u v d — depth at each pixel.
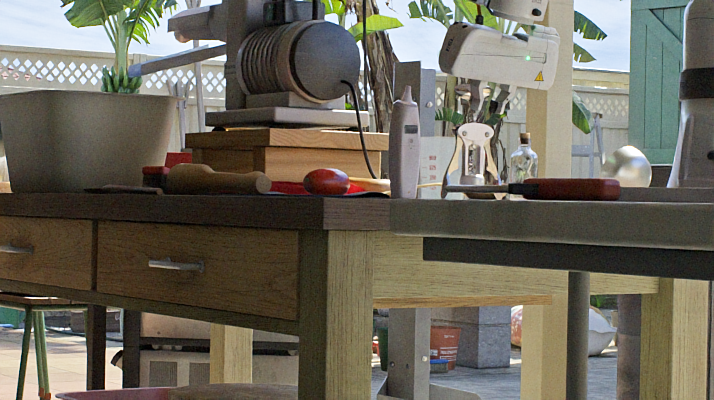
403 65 4.426
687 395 2.358
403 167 2.187
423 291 2.140
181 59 3.166
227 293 2.244
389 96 11.430
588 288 1.809
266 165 2.802
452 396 4.700
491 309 7.430
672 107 8.182
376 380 6.850
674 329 2.342
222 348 3.522
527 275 2.234
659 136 8.237
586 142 13.254
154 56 11.142
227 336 3.518
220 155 3.023
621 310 4.161
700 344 2.370
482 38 2.267
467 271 2.178
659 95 8.240
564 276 2.269
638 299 4.064
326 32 2.856
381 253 2.103
